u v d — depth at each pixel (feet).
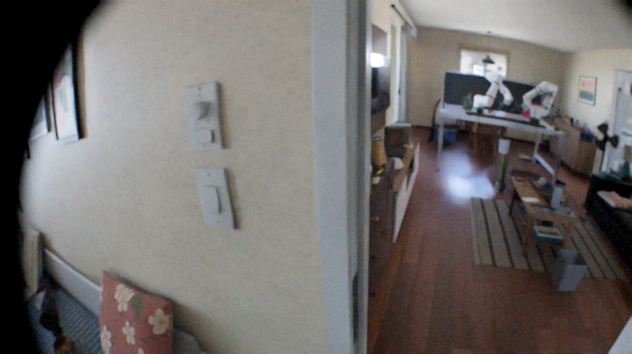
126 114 1.637
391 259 7.923
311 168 1.499
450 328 5.803
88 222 2.451
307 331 2.077
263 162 1.549
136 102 1.570
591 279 6.871
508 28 14.103
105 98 1.622
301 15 1.147
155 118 1.591
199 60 1.348
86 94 1.656
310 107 1.354
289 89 1.334
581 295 6.351
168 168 1.744
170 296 2.438
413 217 9.983
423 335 5.671
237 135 1.512
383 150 5.679
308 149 1.456
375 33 8.214
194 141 1.539
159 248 2.156
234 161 1.590
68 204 2.498
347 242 1.612
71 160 2.102
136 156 1.782
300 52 1.237
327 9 1.088
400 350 5.361
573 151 14.849
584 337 5.154
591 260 7.640
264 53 1.270
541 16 9.473
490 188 12.482
